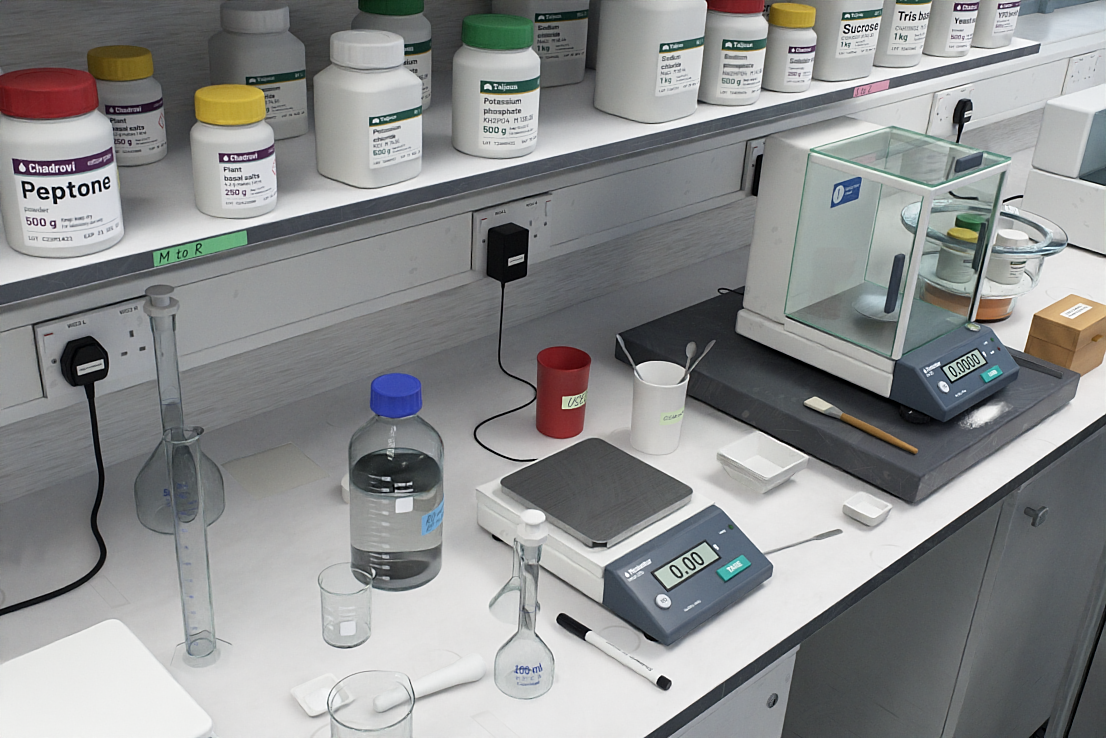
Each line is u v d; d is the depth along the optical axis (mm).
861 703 2096
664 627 1236
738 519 1475
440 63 1640
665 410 1567
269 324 1525
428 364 1799
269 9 1250
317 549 1374
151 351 1408
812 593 1351
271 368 1627
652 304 2042
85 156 957
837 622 2084
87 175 964
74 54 1291
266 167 1080
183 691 1011
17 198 959
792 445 1643
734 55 1505
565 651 1241
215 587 1303
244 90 1075
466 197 1687
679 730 1273
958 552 1865
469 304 1848
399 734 1124
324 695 1152
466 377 1769
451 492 1494
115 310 1357
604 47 1443
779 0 1779
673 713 1169
